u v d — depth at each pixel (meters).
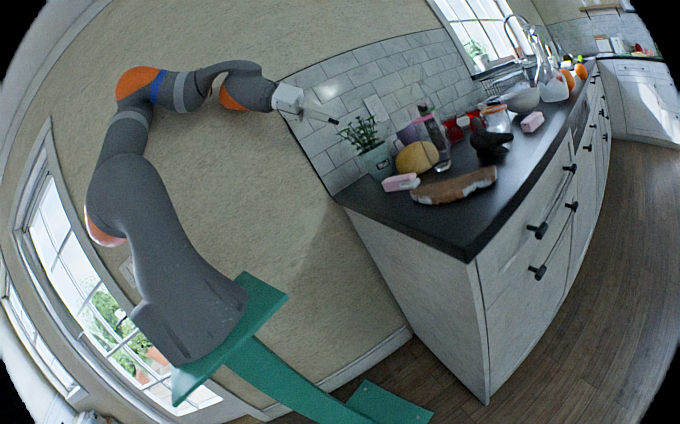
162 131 0.607
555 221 0.391
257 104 0.559
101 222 0.263
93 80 0.413
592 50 0.748
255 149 0.730
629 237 0.476
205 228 0.728
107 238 0.290
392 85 0.816
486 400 0.533
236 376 0.876
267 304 0.400
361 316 0.998
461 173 0.420
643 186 0.456
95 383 0.578
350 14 0.703
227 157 0.706
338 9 0.684
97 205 0.249
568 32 0.912
